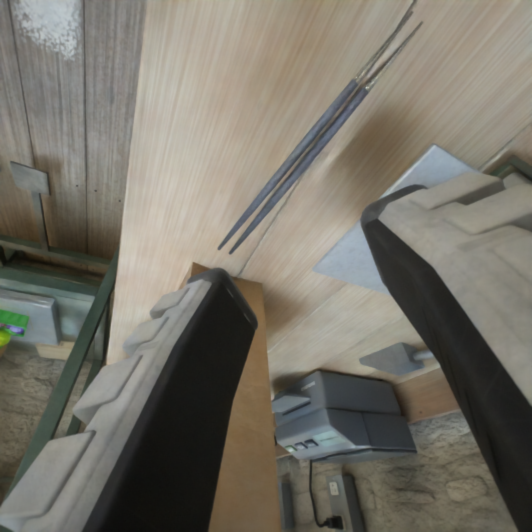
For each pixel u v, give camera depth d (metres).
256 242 0.301
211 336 0.056
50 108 0.969
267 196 0.256
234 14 0.159
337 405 0.556
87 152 1.096
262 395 0.259
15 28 0.805
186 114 0.199
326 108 0.199
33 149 1.079
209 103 0.194
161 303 0.066
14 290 0.865
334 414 0.538
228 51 0.172
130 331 0.446
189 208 0.263
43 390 1.202
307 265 0.335
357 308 0.417
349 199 0.262
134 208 0.261
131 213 0.265
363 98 0.190
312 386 0.590
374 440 0.542
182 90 0.188
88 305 0.944
